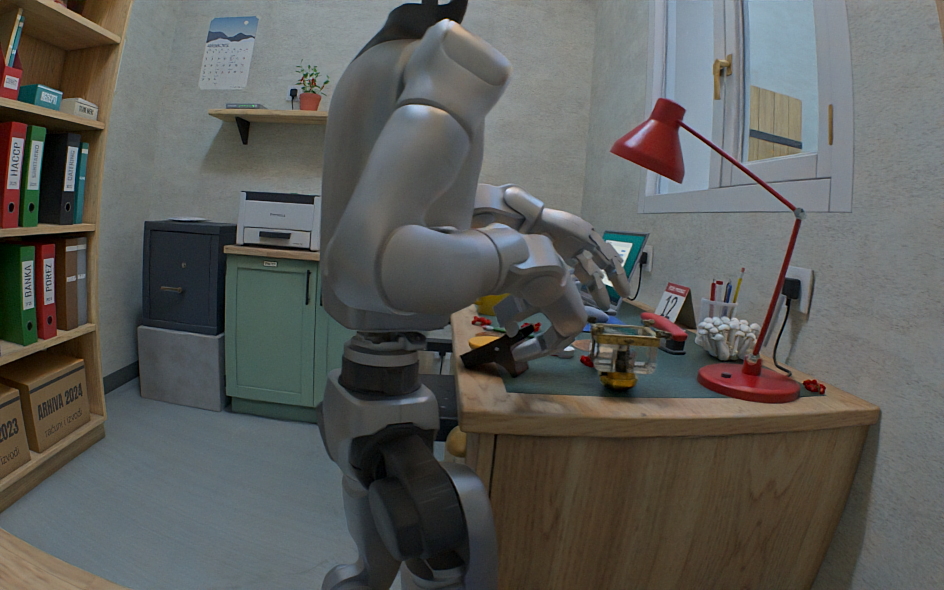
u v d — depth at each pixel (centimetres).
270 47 240.0
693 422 59.7
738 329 90.5
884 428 61.5
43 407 126.0
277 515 145.1
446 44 38.5
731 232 117.3
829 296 79.9
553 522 61.2
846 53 73.1
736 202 115.5
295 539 134.3
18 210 110.2
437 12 52.4
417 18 51.3
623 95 204.2
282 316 212.1
